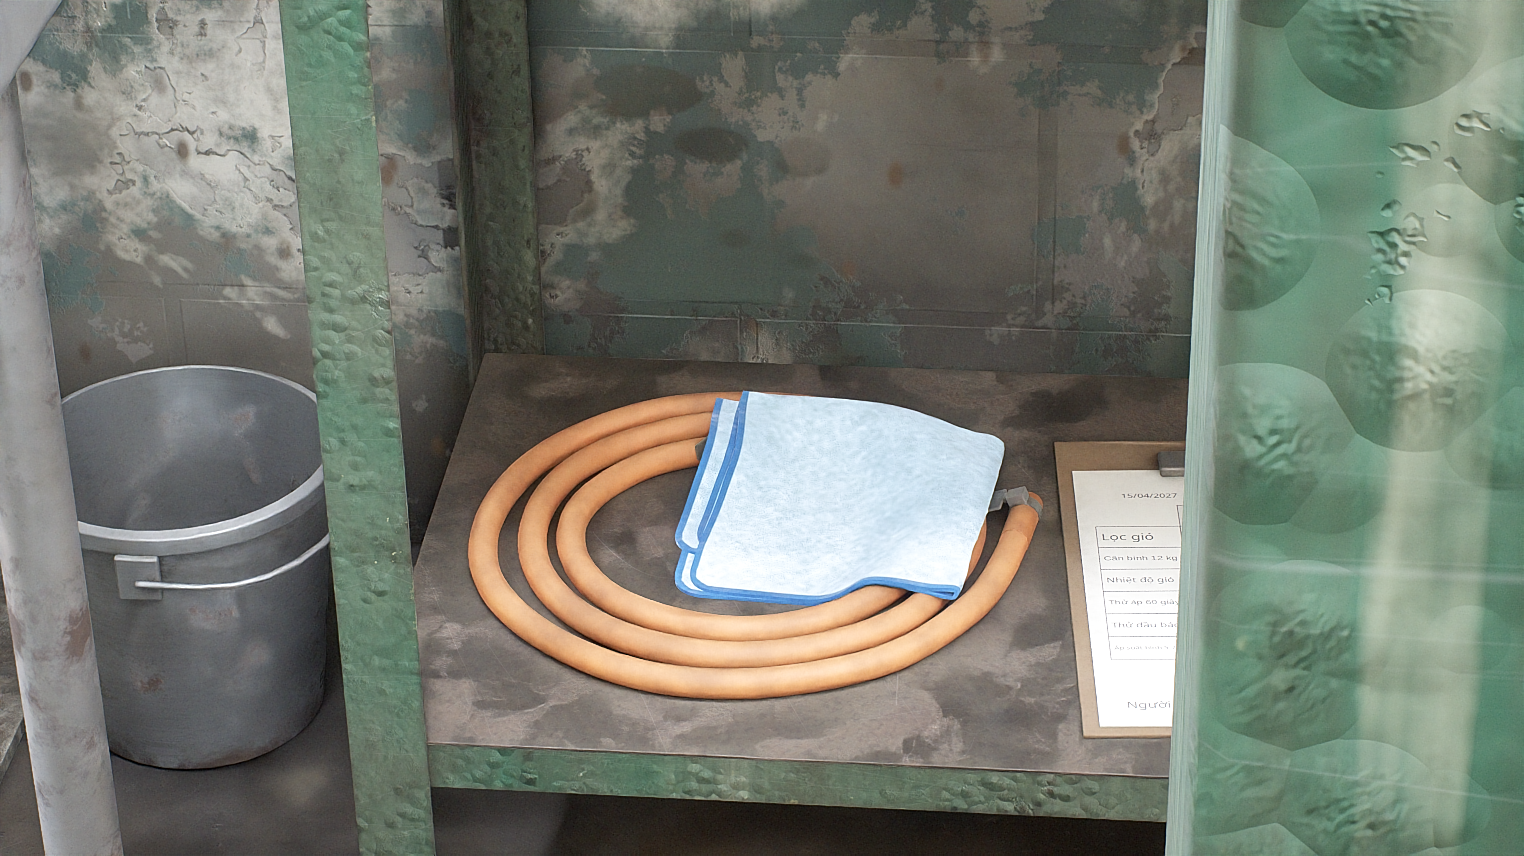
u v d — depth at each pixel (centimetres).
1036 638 216.3
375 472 198.9
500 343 246.0
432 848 212.2
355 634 204.7
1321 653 22.3
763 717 210.0
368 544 201.4
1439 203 20.7
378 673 206.0
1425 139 20.5
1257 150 20.6
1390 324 21.1
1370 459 21.6
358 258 191.9
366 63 185.8
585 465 231.3
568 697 212.1
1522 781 22.7
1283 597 22.2
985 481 226.8
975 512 223.4
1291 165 20.6
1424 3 20.0
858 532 224.8
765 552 223.2
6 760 237.1
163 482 244.6
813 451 231.9
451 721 210.3
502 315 244.9
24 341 161.6
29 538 166.7
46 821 175.8
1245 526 21.9
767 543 224.0
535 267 242.6
